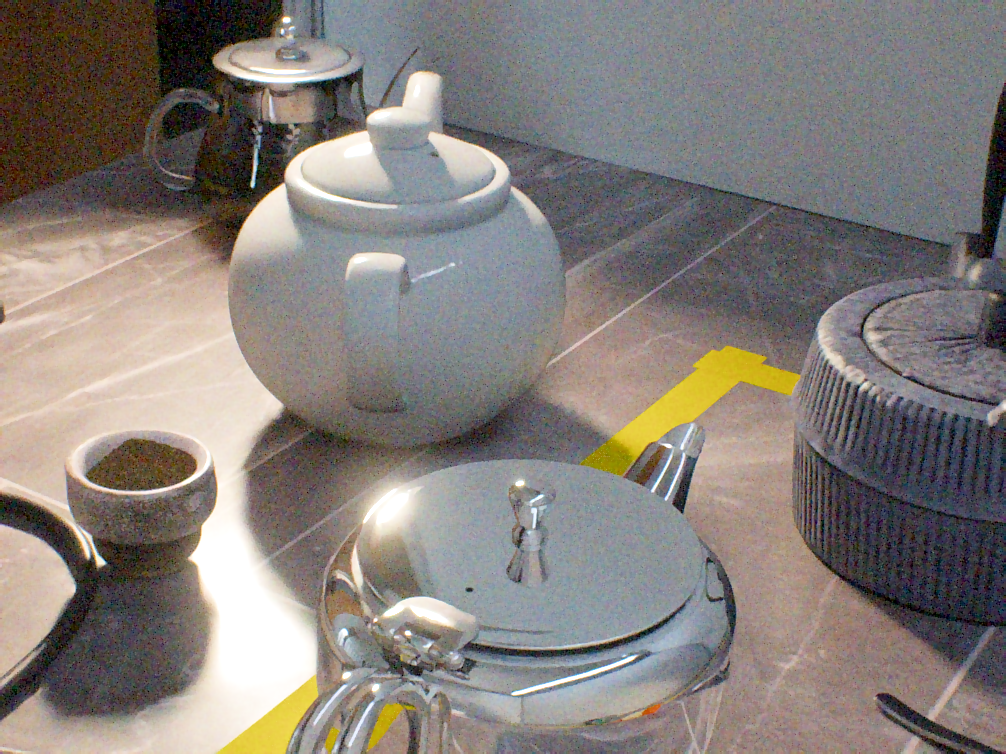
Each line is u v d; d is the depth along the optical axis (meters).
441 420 0.739
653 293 0.936
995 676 0.639
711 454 0.781
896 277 0.965
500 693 0.469
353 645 0.491
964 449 0.637
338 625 0.498
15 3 1.948
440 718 0.473
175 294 0.916
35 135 2.028
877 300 0.727
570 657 0.476
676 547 0.516
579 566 0.502
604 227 1.017
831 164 1.029
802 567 0.700
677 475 0.581
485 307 0.719
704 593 0.507
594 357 0.864
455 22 1.138
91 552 0.681
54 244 0.970
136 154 1.102
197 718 0.603
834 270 0.971
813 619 0.668
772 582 0.690
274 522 0.718
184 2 3.956
